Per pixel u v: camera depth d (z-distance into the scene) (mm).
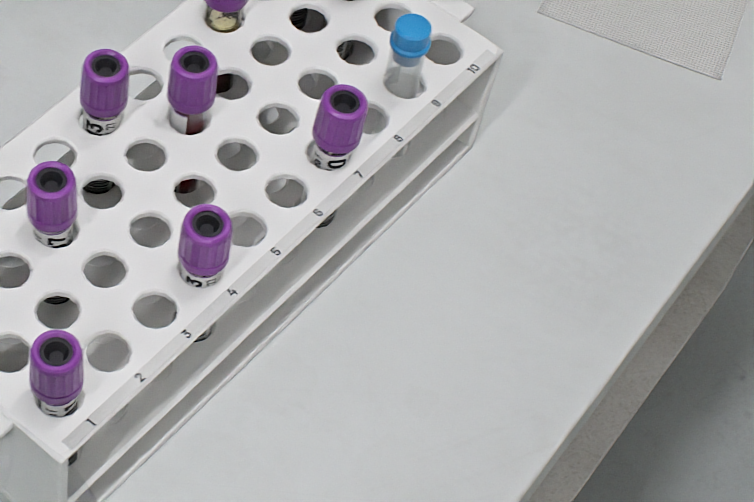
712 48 684
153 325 573
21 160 572
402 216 633
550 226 631
